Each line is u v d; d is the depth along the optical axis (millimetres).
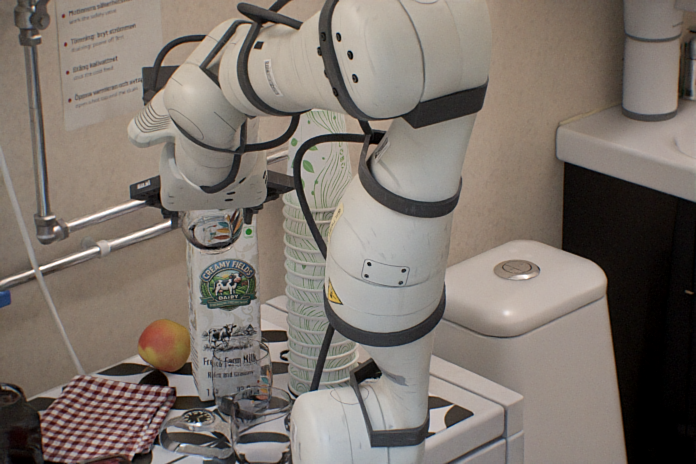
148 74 1853
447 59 1328
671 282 2834
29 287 2280
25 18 2127
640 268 2870
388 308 1480
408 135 1428
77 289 2331
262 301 2557
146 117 1785
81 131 2272
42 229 2227
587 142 2846
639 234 2853
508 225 2876
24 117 2209
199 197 1847
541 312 2574
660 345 2884
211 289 2134
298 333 2171
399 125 1438
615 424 2727
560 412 2637
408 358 1530
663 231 2818
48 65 2214
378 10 1314
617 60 2954
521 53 2791
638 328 2906
